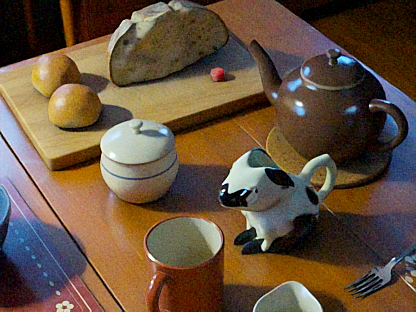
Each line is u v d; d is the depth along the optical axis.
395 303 1.046
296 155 1.257
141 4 2.900
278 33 1.536
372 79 1.211
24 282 1.089
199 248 1.053
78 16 2.881
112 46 1.350
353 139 1.183
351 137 1.181
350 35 3.019
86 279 1.096
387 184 1.215
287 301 0.946
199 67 1.418
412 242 1.125
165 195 1.215
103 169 1.184
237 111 1.359
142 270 1.106
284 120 1.209
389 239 1.131
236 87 1.370
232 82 1.381
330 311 1.041
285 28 1.548
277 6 1.610
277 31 1.541
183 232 1.044
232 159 1.270
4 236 1.089
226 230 1.157
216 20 1.399
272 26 1.555
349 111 1.170
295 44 1.506
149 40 1.359
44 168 1.269
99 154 1.282
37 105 1.352
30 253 1.128
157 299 0.968
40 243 1.142
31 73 1.423
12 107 1.368
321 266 1.099
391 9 3.153
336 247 1.124
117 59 1.357
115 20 2.880
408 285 1.070
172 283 0.981
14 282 1.089
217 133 1.319
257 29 1.549
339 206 1.184
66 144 1.273
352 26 3.065
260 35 1.532
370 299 1.053
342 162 1.226
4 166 1.276
